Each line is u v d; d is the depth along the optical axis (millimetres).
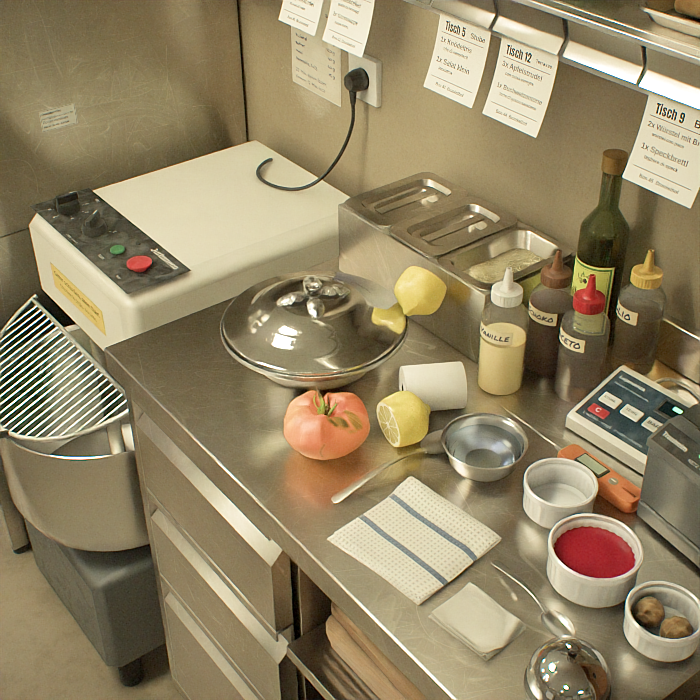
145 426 1608
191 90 2121
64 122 1986
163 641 2117
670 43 944
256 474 1326
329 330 1412
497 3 1096
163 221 1866
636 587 1118
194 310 1753
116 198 1938
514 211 1671
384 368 1503
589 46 1025
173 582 1765
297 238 1840
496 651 1099
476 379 1481
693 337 1441
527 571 1192
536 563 1202
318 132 2040
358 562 1206
